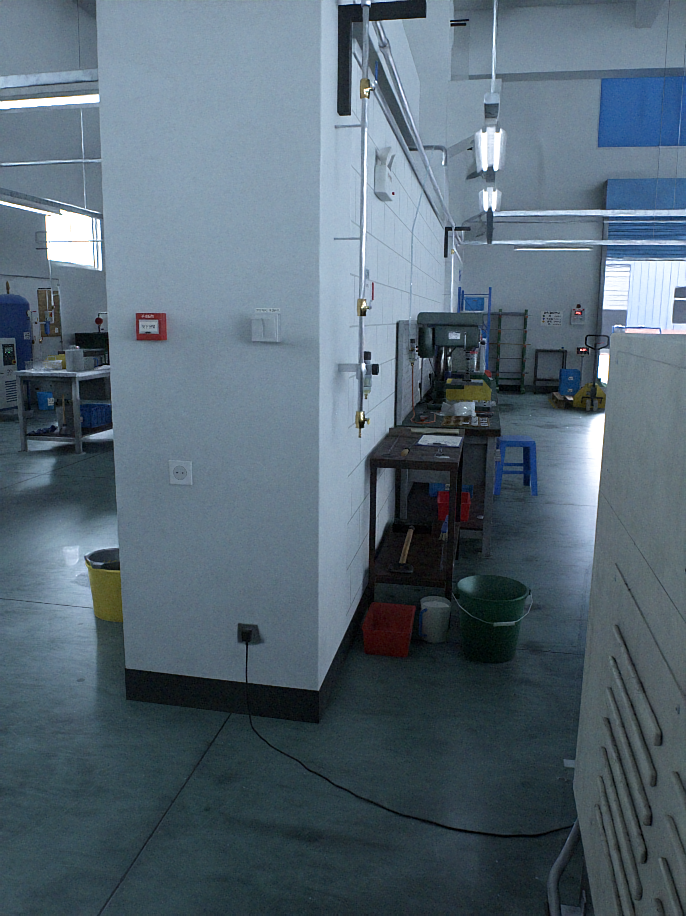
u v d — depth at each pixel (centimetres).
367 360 260.6
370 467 330.4
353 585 316.6
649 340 84.7
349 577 305.6
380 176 319.3
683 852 59.0
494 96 393.6
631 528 89.7
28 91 368.7
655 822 69.2
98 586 337.8
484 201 686.9
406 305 469.2
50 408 1088.4
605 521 108.6
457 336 498.1
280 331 232.5
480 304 1204.5
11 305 1040.5
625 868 80.6
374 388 349.9
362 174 237.9
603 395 1150.9
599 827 94.1
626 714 81.6
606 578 105.3
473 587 322.2
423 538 395.6
